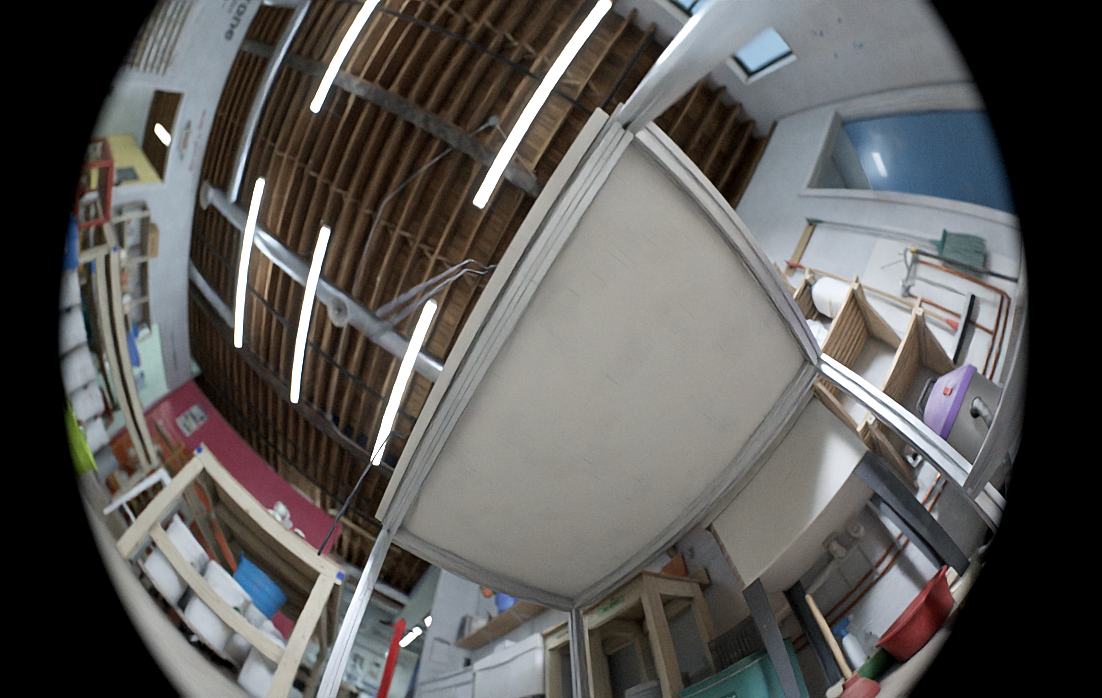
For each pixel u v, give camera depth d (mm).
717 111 2789
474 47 2311
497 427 721
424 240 3204
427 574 4527
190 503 711
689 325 647
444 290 3187
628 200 563
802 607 580
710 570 1201
